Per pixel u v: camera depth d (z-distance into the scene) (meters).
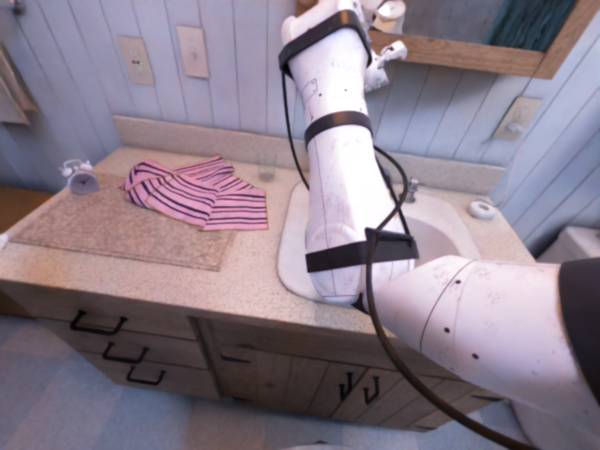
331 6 0.309
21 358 1.135
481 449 1.047
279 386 0.793
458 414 0.132
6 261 0.529
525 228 0.975
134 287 0.512
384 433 1.057
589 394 0.129
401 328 0.214
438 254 0.721
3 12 0.691
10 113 0.786
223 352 0.657
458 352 0.176
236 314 0.493
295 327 0.501
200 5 0.636
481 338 0.164
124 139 0.883
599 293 0.132
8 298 1.112
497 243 0.704
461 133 0.771
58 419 0.998
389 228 0.277
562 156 0.784
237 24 0.653
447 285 0.191
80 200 0.674
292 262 0.577
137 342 0.676
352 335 0.498
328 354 0.596
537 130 0.742
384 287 0.225
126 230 0.613
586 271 0.144
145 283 0.520
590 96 0.674
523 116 0.716
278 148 0.843
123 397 1.066
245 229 0.654
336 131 0.290
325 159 0.292
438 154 0.821
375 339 0.499
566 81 0.659
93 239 0.584
